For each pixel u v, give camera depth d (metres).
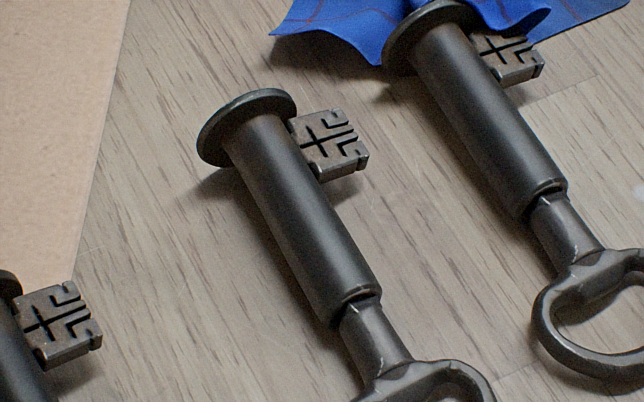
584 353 0.445
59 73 0.524
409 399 0.436
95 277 0.475
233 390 0.451
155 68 0.528
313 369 0.455
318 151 0.483
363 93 0.521
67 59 0.528
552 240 0.467
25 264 0.476
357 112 0.516
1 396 0.419
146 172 0.500
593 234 0.469
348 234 0.461
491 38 0.512
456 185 0.497
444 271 0.477
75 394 0.450
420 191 0.496
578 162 0.503
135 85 0.524
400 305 0.469
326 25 0.515
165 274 0.476
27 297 0.445
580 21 0.540
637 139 0.509
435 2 0.496
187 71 0.527
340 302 0.446
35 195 0.492
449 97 0.493
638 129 0.512
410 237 0.485
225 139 0.481
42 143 0.505
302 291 0.472
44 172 0.498
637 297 0.471
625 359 0.445
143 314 0.467
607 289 0.461
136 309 0.468
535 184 0.470
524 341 0.461
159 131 0.511
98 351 0.459
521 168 0.473
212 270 0.477
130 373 0.454
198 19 0.543
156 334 0.463
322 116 0.491
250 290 0.472
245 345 0.460
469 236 0.485
